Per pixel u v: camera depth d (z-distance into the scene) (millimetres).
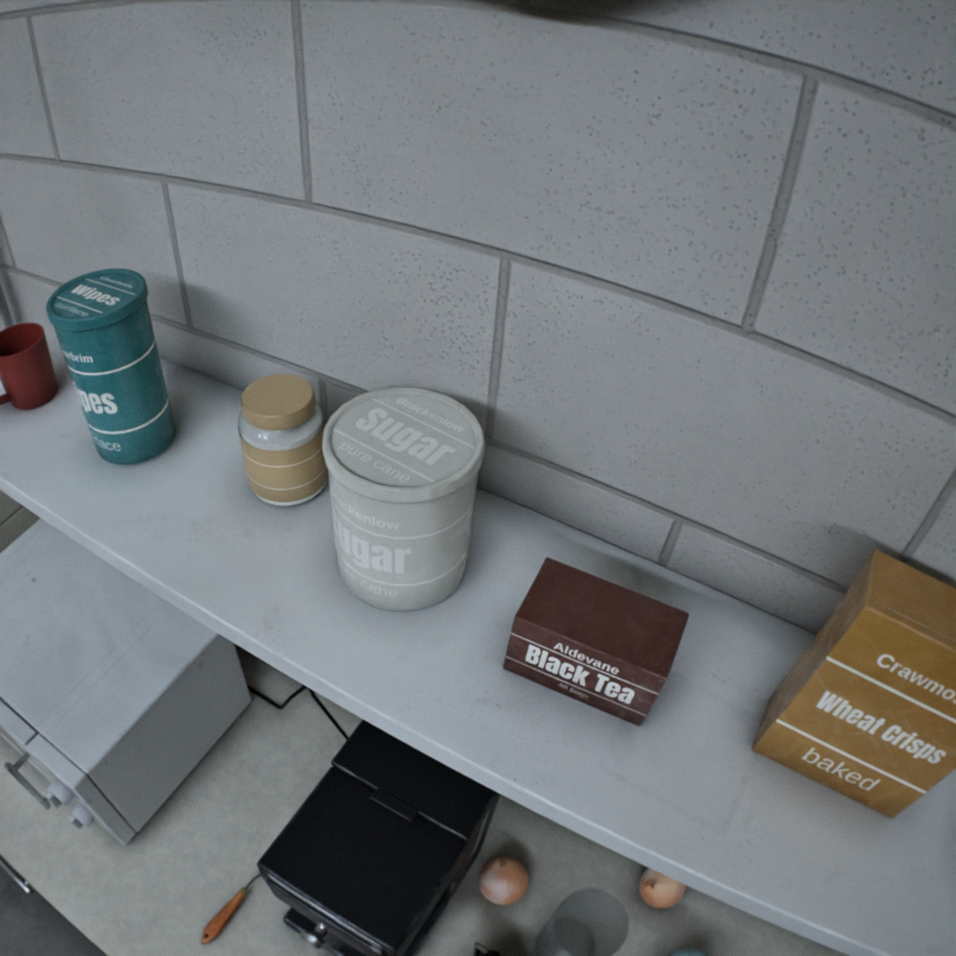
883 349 434
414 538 587
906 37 301
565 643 547
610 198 495
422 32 486
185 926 1026
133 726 1005
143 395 755
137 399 752
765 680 587
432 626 648
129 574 726
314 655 630
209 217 743
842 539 545
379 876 793
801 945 931
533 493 732
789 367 490
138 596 1167
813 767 504
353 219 642
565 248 543
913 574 410
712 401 549
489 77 484
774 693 560
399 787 862
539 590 575
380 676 613
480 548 711
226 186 701
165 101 668
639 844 495
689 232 475
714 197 447
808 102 366
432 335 679
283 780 1213
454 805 842
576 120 470
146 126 705
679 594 661
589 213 512
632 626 546
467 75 492
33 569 1210
